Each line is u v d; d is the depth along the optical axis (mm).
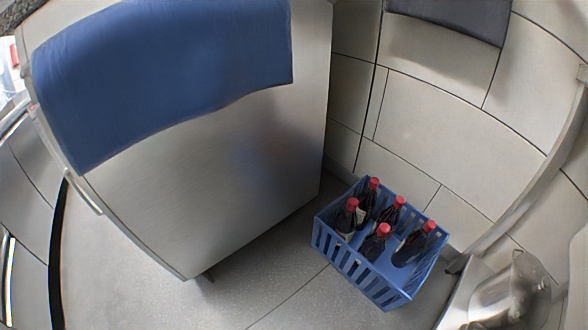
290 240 827
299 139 573
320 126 605
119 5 117
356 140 845
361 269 576
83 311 465
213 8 185
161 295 621
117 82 161
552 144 232
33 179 544
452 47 376
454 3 257
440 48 405
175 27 172
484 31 242
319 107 554
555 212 252
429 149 591
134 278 652
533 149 292
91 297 530
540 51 170
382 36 522
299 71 437
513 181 374
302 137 577
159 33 164
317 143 643
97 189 259
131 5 125
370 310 604
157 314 562
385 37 516
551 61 153
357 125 801
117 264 683
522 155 328
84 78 126
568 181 200
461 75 397
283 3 235
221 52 224
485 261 525
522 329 173
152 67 183
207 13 184
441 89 470
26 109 506
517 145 334
